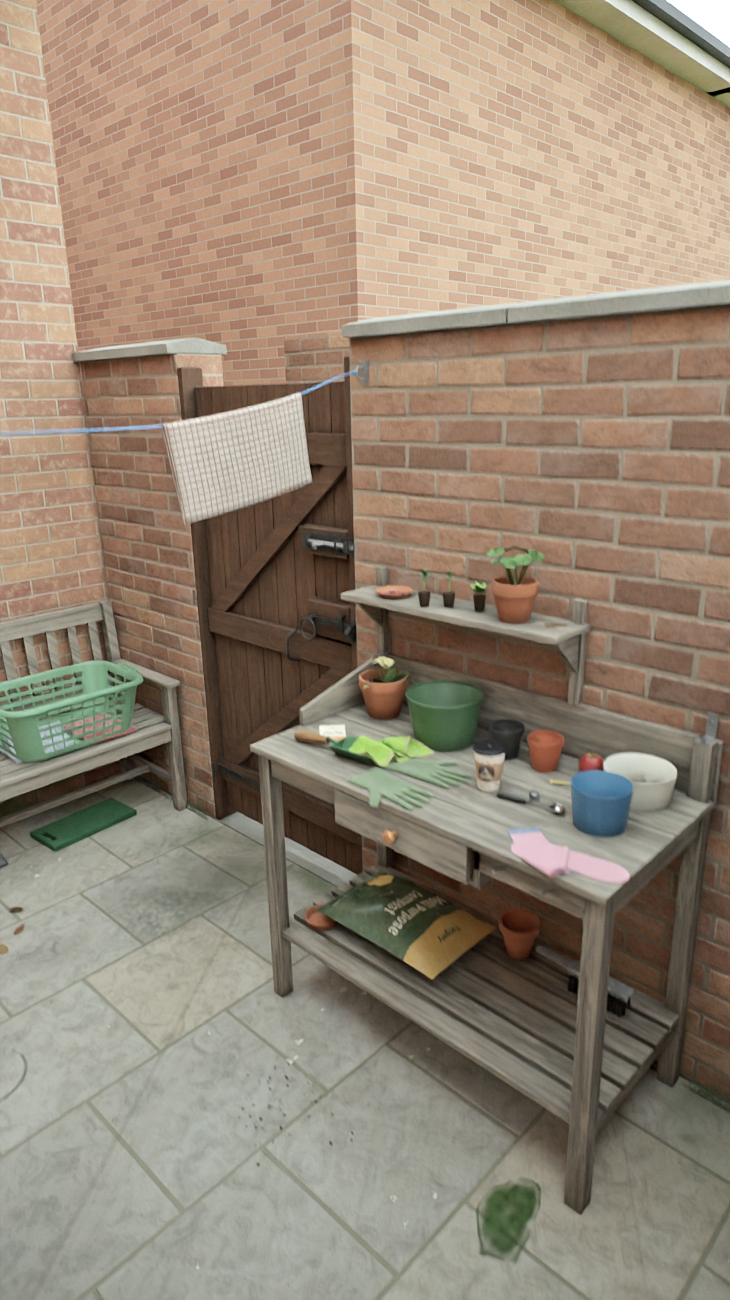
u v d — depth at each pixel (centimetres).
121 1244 179.6
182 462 200.7
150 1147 202.8
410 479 237.7
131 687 336.0
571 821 184.5
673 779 187.7
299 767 214.8
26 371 335.3
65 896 306.6
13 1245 179.7
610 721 206.7
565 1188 185.0
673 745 196.2
